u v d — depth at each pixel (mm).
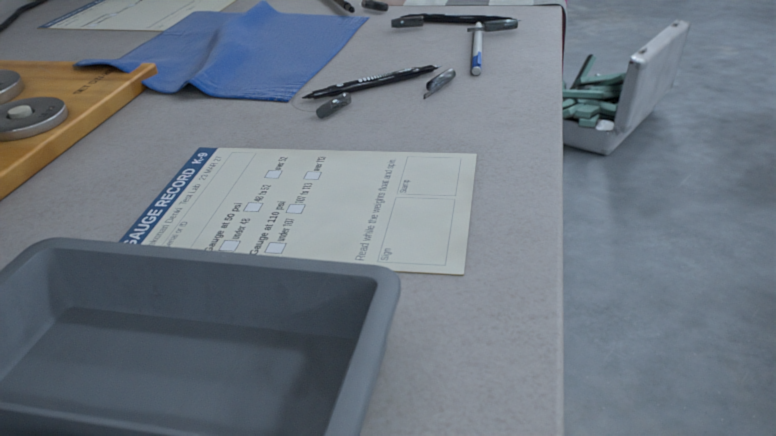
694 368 1452
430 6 795
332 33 724
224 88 605
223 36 679
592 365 1479
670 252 1803
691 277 1709
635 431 1324
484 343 315
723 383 1412
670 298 1647
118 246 333
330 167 469
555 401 283
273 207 429
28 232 425
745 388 1397
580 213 1990
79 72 624
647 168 2187
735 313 1588
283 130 528
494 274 358
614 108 2380
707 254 1785
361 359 256
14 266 324
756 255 1768
